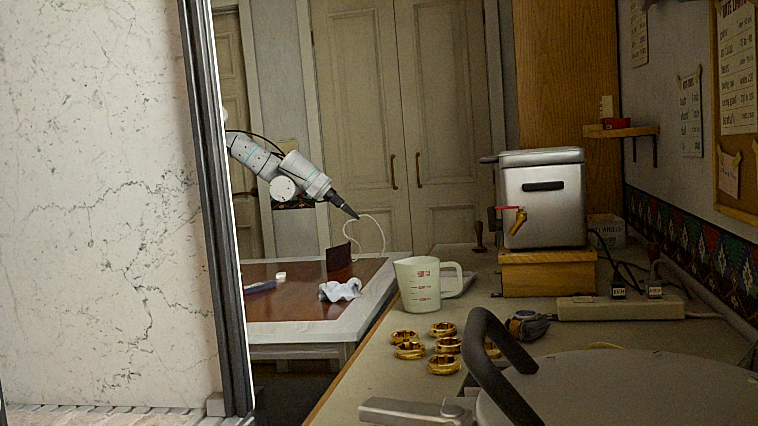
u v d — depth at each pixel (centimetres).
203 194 83.4
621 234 164.8
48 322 95.6
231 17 331.3
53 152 91.4
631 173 178.7
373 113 311.4
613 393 31.5
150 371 92.5
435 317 115.9
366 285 196.4
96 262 92.2
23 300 96.2
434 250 184.9
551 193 121.3
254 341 153.8
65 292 94.2
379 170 314.7
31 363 97.4
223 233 83.5
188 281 89.0
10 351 98.0
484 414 30.9
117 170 89.3
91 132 89.5
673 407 29.4
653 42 141.7
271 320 164.8
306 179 230.5
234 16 330.8
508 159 122.3
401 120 308.2
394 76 306.1
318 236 324.4
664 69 132.9
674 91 125.7
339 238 323.4
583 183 120.2
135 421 88.3
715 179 97.9
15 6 89.6
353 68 310.4
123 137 88.4
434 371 88.0
